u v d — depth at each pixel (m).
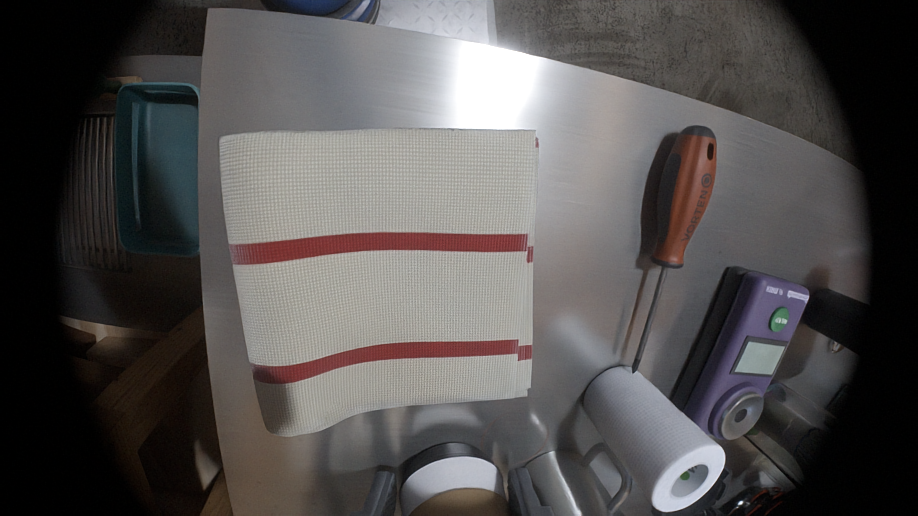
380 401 0.191
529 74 0.166
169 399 0.279
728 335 0.205
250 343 0.163
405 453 0.212
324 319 0.164
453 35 0.713
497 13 0.956
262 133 0.142
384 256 0.172
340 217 0.159
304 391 0.167
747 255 0.218
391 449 0.210
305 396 0.168
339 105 0.155
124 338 0.405
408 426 0.207
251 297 0.155
